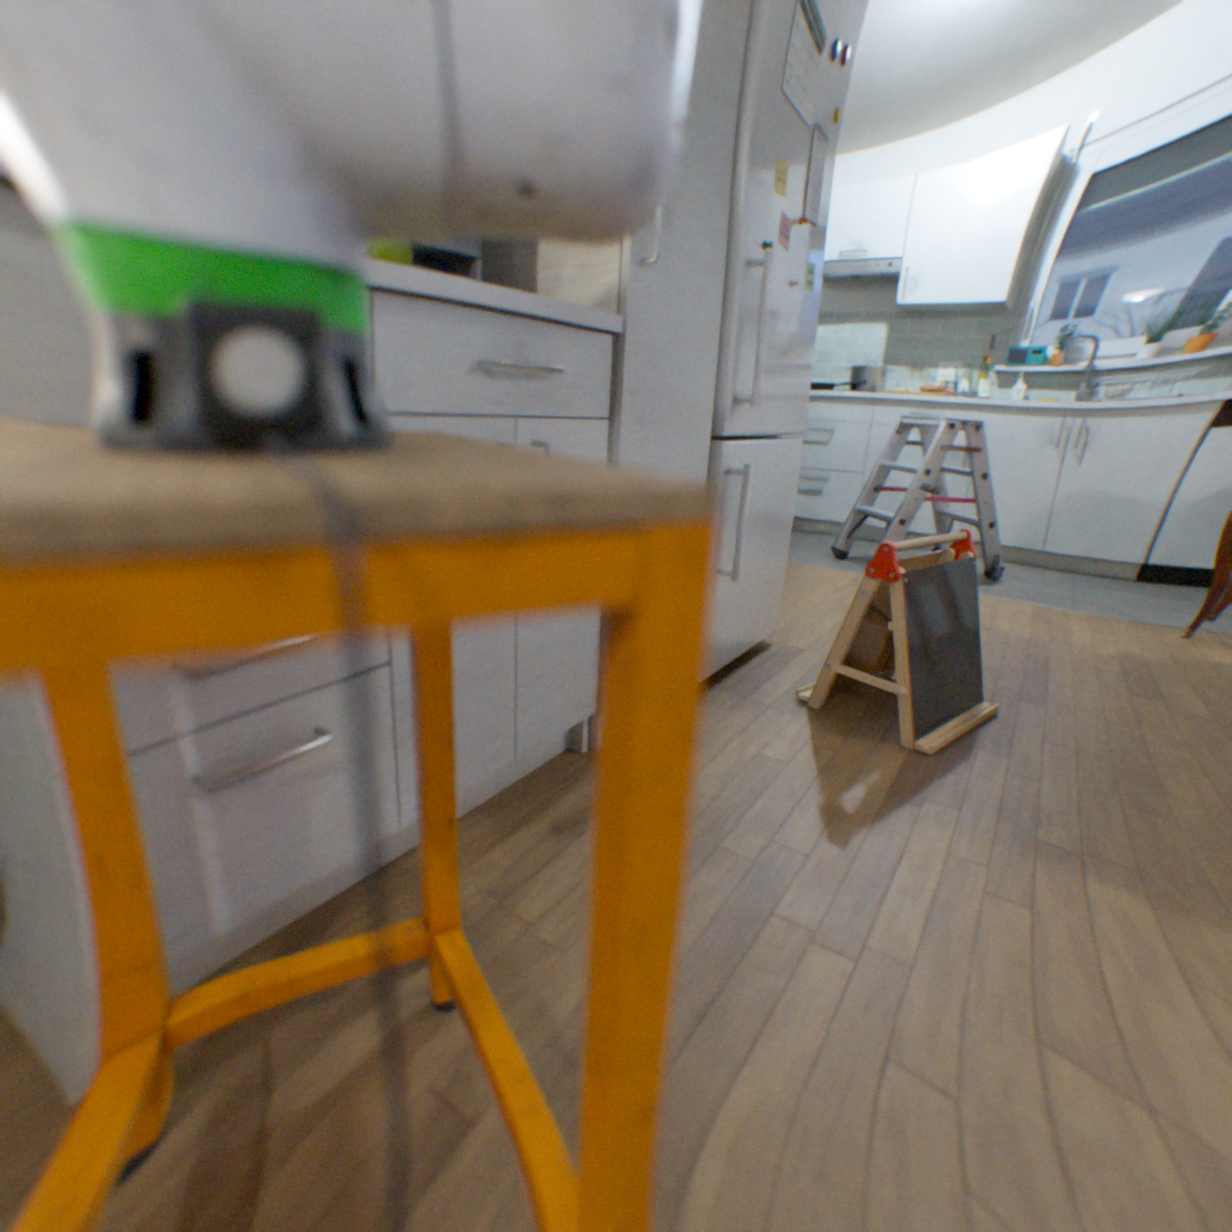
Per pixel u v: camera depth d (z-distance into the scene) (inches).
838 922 39.54
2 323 21.27
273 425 11.39
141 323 11.88
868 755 59.64
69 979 27.92
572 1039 31.33
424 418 35.12
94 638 7.29
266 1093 28.40
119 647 7.43
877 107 144.45
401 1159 9.97
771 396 68.93
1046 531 143.41
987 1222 26.55
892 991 34.60
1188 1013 36.11
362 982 33.82
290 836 33.52
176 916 29.18
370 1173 25.81
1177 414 125.94
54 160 11.37
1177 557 130.20
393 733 37.98
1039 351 149.41
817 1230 25.16
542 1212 20.24
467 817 48.19
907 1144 27.80
